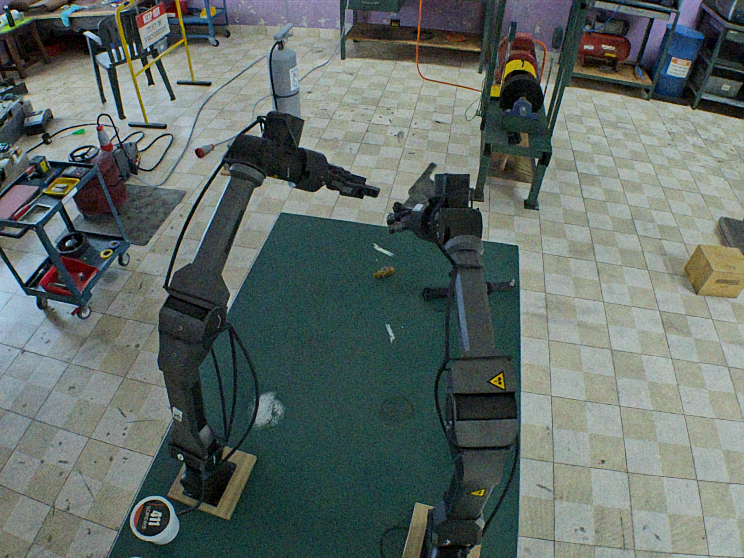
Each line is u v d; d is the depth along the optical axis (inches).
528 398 77.72
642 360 82.80
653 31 164.18
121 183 113.76
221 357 45.19
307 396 42.44
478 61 179.19
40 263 98.93
